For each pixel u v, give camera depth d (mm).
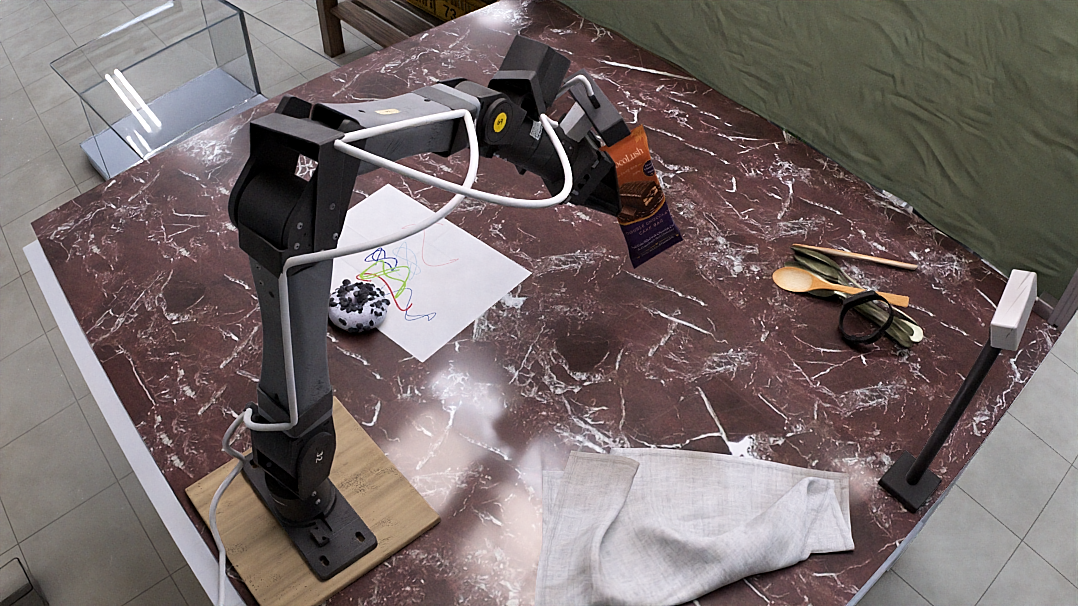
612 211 1042
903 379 1052
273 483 876
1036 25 939
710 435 1003
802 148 1375
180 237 1246
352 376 1068
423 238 1233
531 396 1045
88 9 3493
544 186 1307
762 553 859
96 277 1193
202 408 1034
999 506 1776
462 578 886
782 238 1228
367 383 1060
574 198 983
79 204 1309
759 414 1022
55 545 1735
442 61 1555
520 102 891
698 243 1221
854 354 1081
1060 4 893
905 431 998
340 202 693
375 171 1338
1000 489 1806
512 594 873
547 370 1071
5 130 2854
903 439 990
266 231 670
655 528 893
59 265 1213
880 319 1085
